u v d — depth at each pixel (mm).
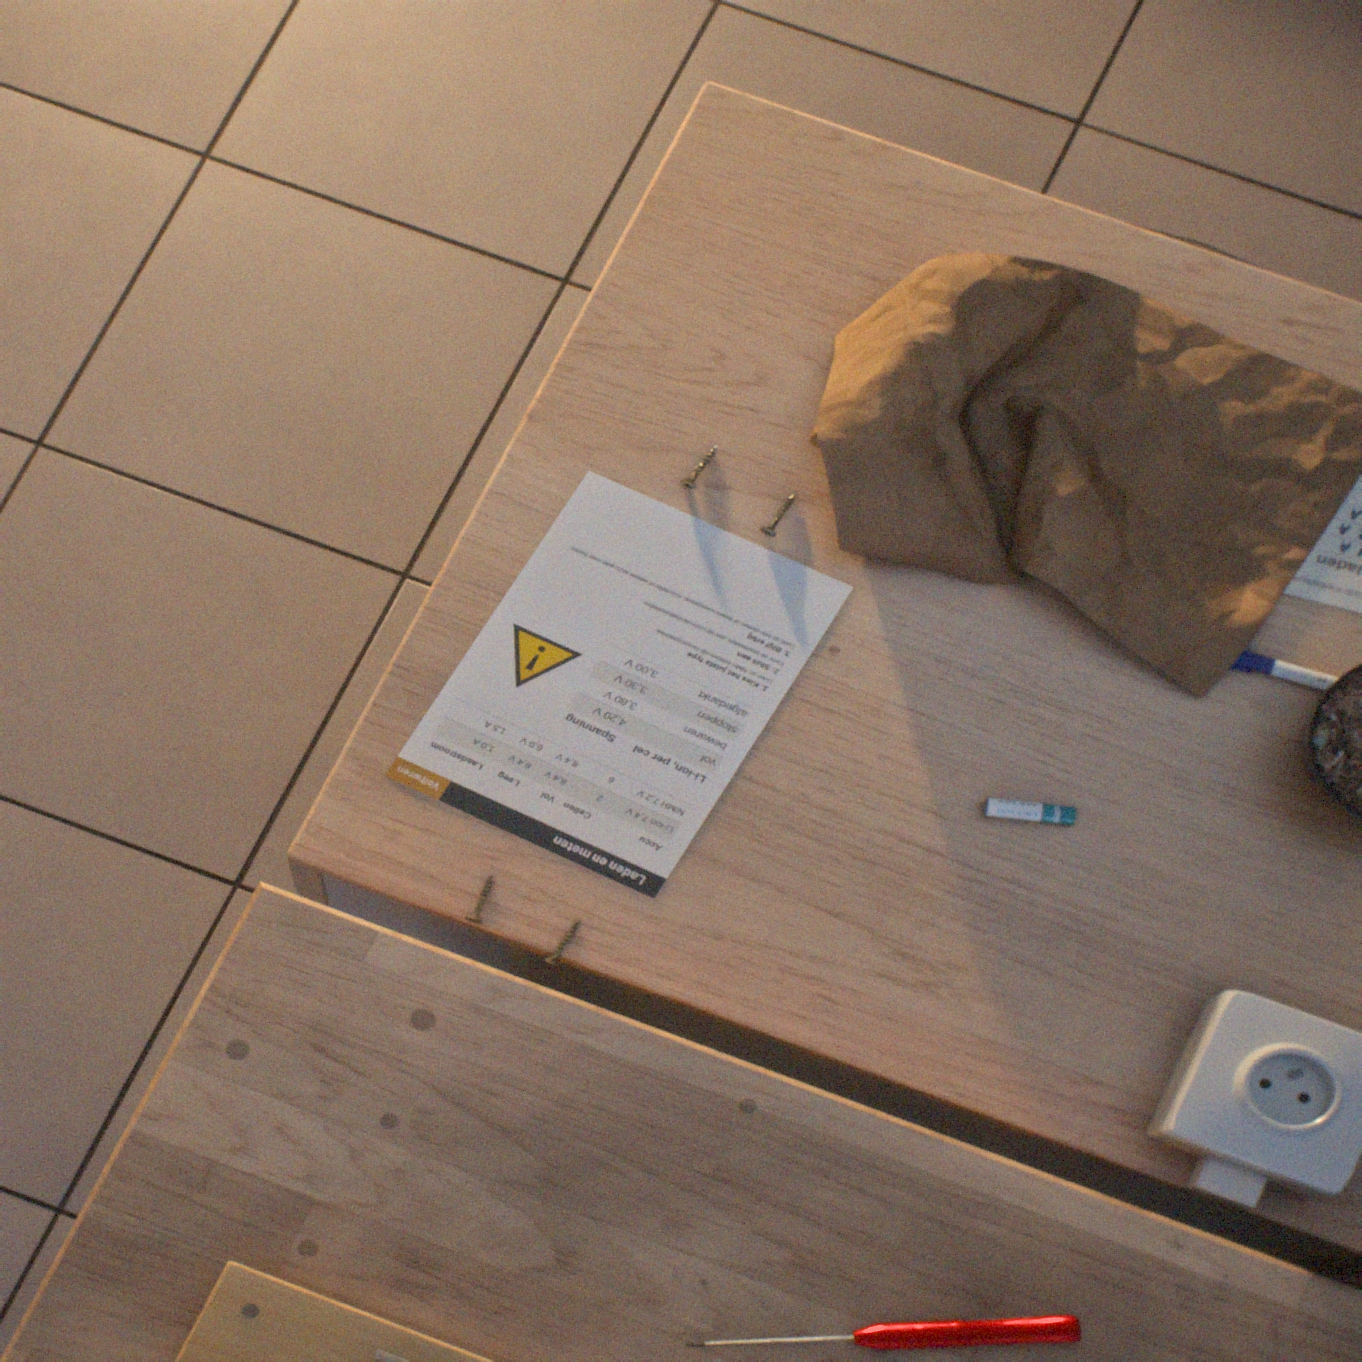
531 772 1618
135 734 2441
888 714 1626
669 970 1592
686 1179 1517
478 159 2561
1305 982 1589
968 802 1614
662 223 1695
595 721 1625
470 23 2592
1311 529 1646
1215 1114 1523
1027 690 1628
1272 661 1622
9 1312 2330
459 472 2496
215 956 2397
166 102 2576
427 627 1639
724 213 1697
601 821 1612
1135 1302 1501
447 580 1645
